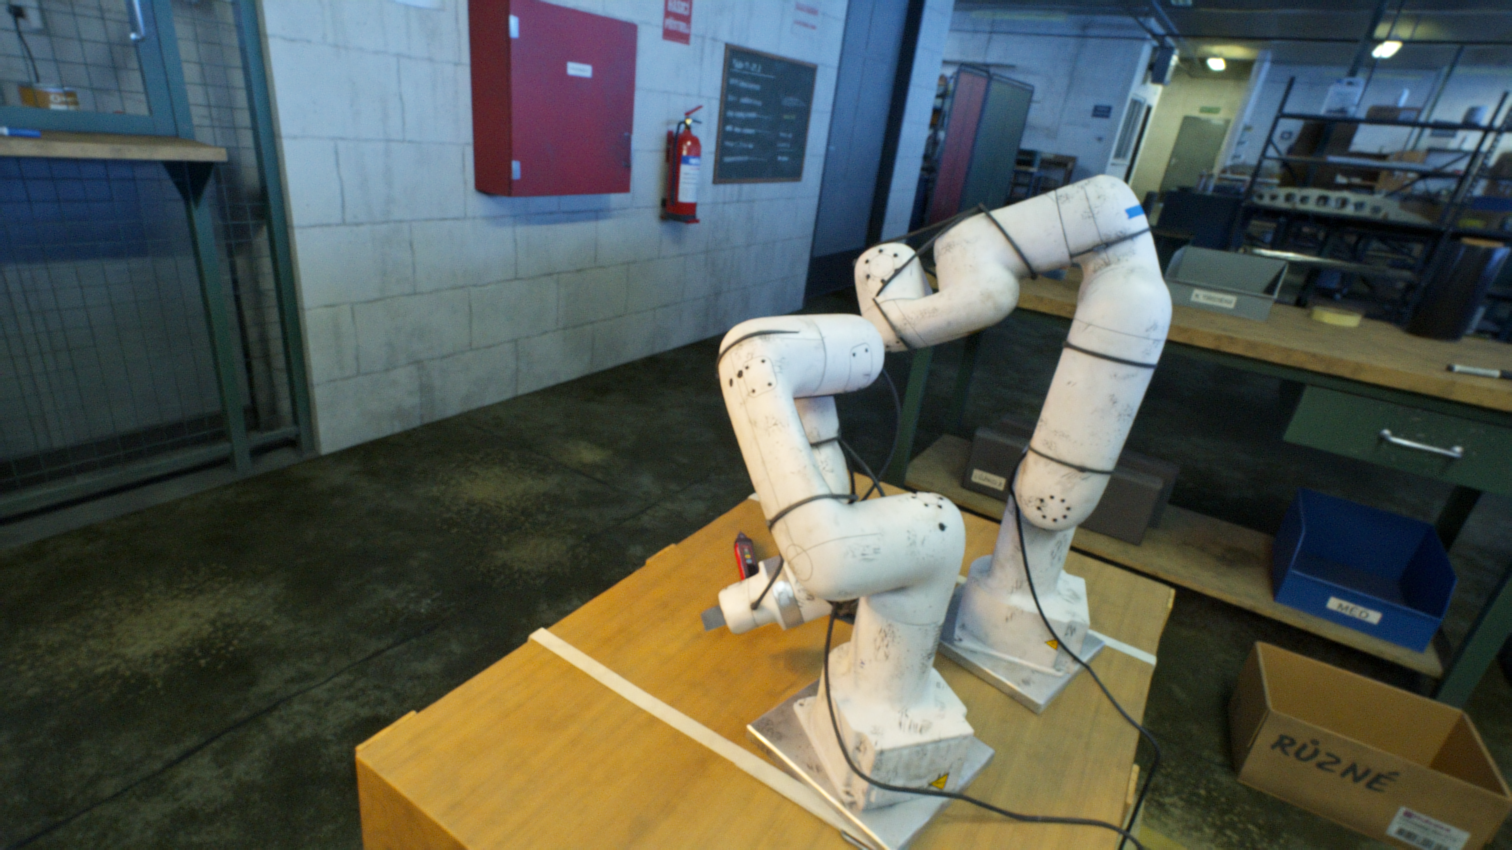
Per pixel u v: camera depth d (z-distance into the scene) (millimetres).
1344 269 6177
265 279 2448
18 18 2823
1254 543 2381
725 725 805
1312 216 8461
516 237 2971
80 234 2144
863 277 873
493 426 2926
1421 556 2161
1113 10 12522
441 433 2820
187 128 2022
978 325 829
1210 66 18243
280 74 2133
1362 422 1793
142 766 1432
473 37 2547
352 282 2475
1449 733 1722
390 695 1639
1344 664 2149
